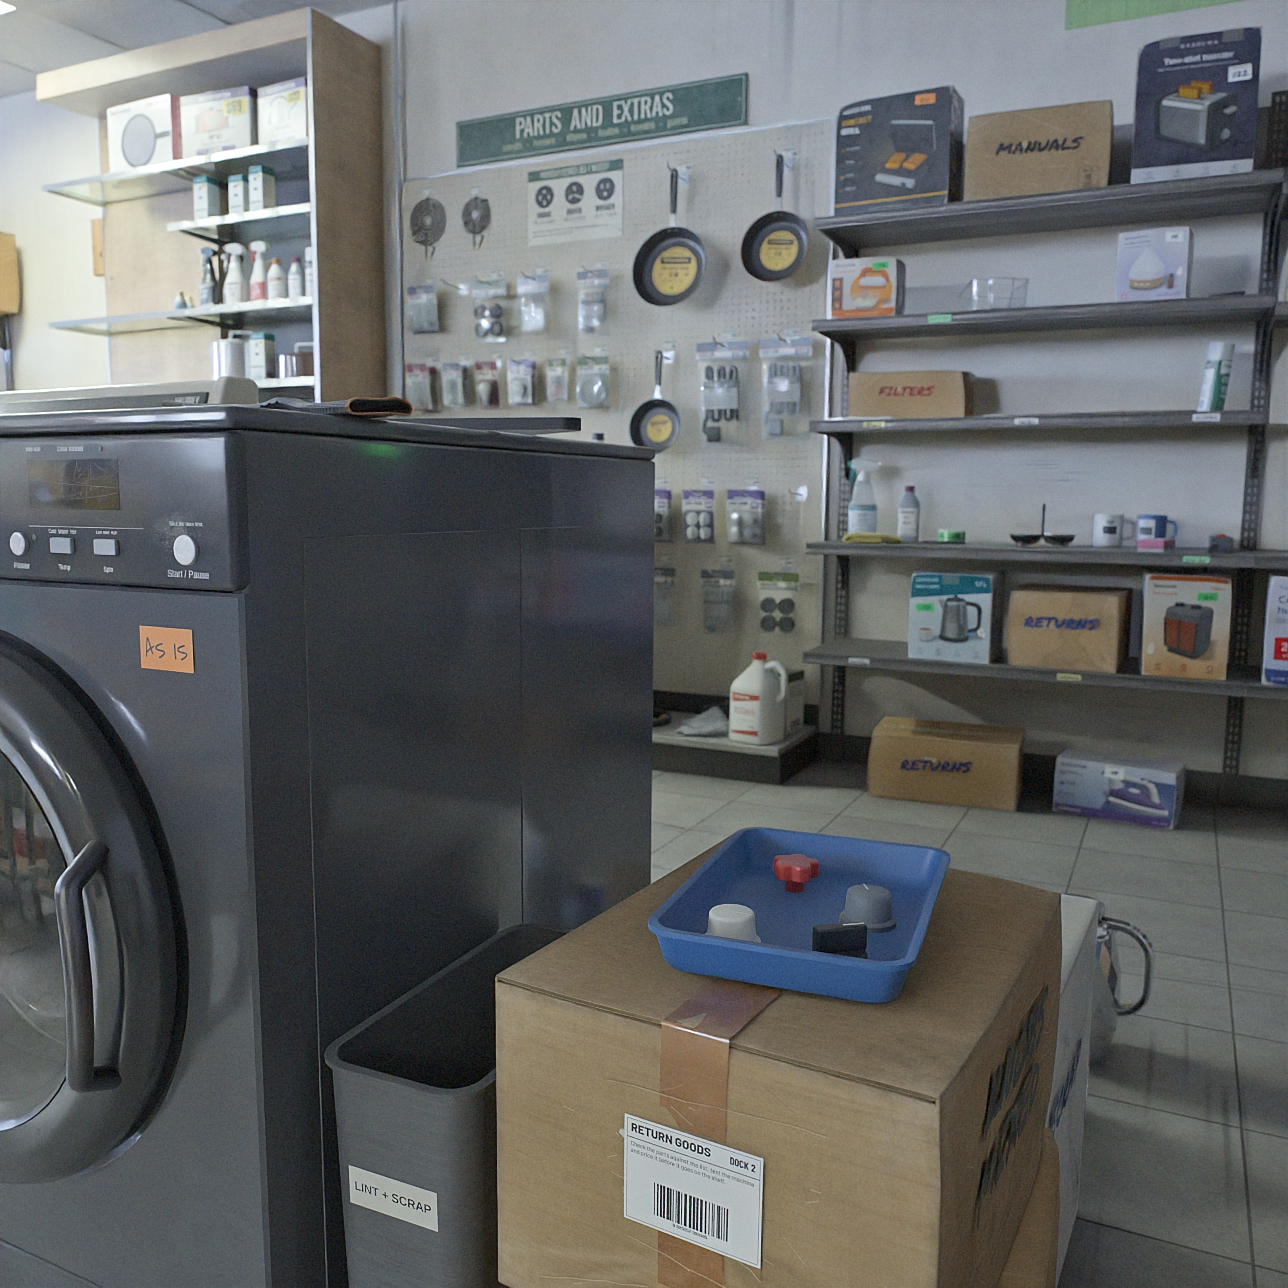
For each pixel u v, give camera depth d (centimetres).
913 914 89.2
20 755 91.5
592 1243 76.4
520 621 123.1
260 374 442.7
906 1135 64.3
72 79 464.4
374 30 442.7
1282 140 310.0
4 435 96.9
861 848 98.1
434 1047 109.7
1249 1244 137.0
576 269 411.7
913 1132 64.1
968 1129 68.2
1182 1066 180.6
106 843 89.5
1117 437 339.3
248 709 87.3
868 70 359.9
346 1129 94.2
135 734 92.8
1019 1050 80.4
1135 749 346.8
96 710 95.6
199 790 90.1
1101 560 304.4
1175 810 311.9
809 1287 68.1
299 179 458.1
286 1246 95.0
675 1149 71.8
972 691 367.2
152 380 504.1
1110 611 307.3
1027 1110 87.1
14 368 561.1
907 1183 64.3
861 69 360.8
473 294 425.8
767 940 83.7
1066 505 348.0
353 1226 95.5
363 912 101.5
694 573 404.1
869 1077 65.2
